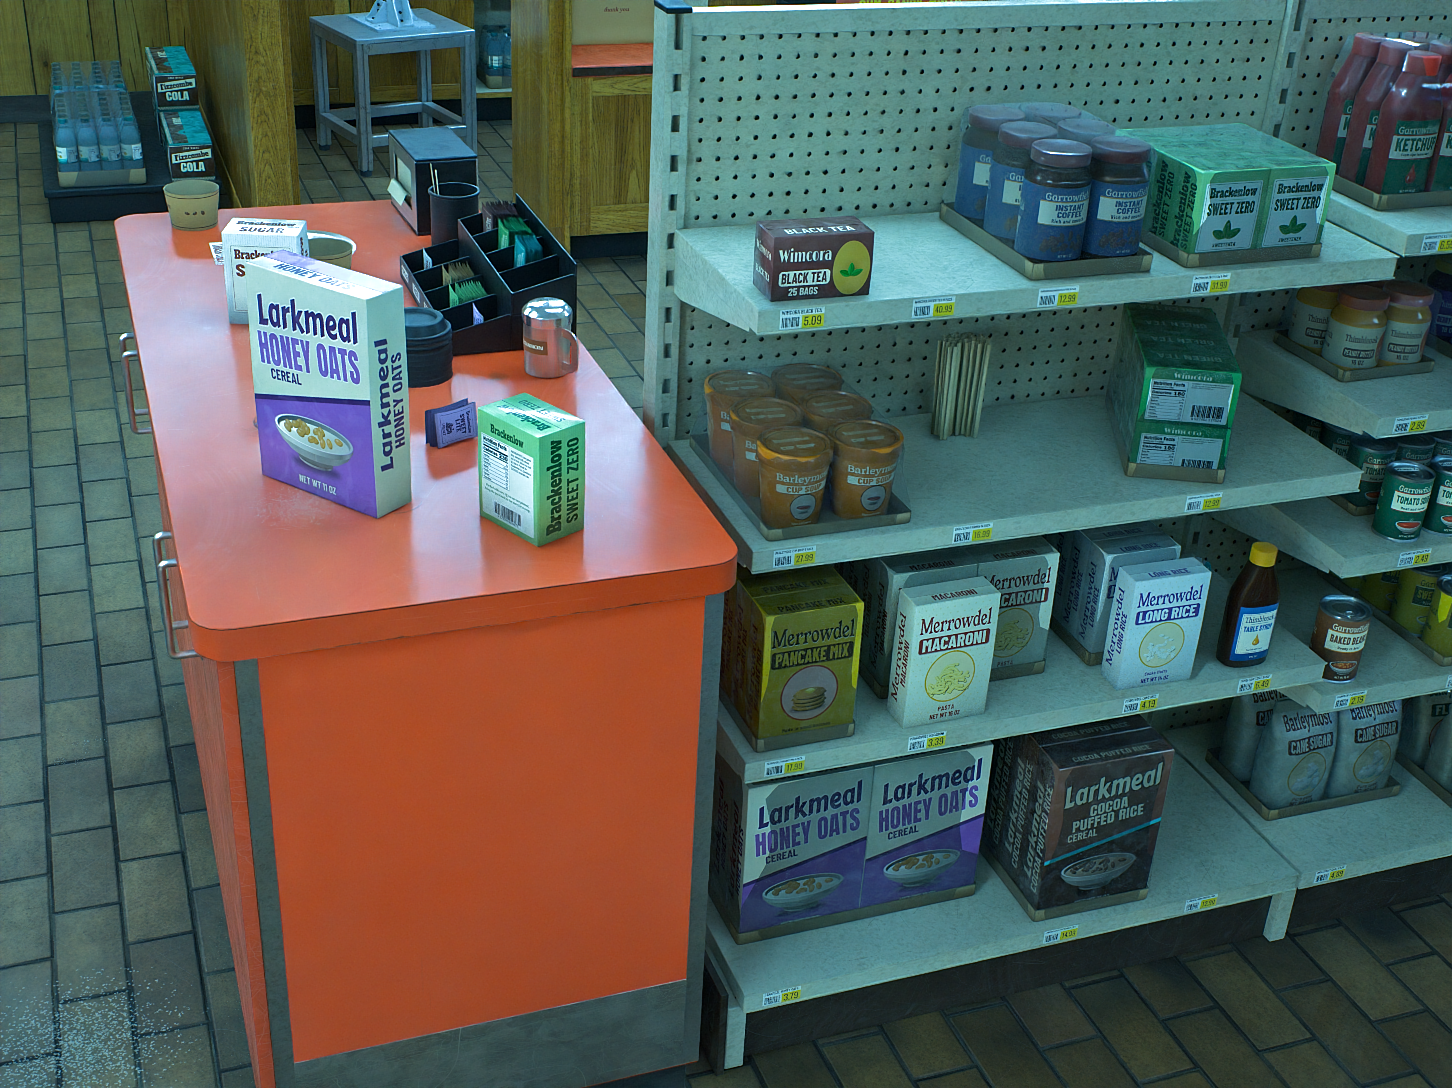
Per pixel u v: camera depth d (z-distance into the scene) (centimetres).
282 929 199.6
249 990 205.5
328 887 199.1
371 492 198.4
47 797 292.9
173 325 249.0
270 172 492.8
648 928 219.2
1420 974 270.9
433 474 210.9
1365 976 269.9
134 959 259.5
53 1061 240.9
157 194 558.9
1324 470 241.8
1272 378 260.0
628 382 462.2
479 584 187.9
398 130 297.3
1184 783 286.9
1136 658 243.2
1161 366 229.4
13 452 407.1
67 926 265.2
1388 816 281.6
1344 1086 249.0
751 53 219.6
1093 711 243.1
